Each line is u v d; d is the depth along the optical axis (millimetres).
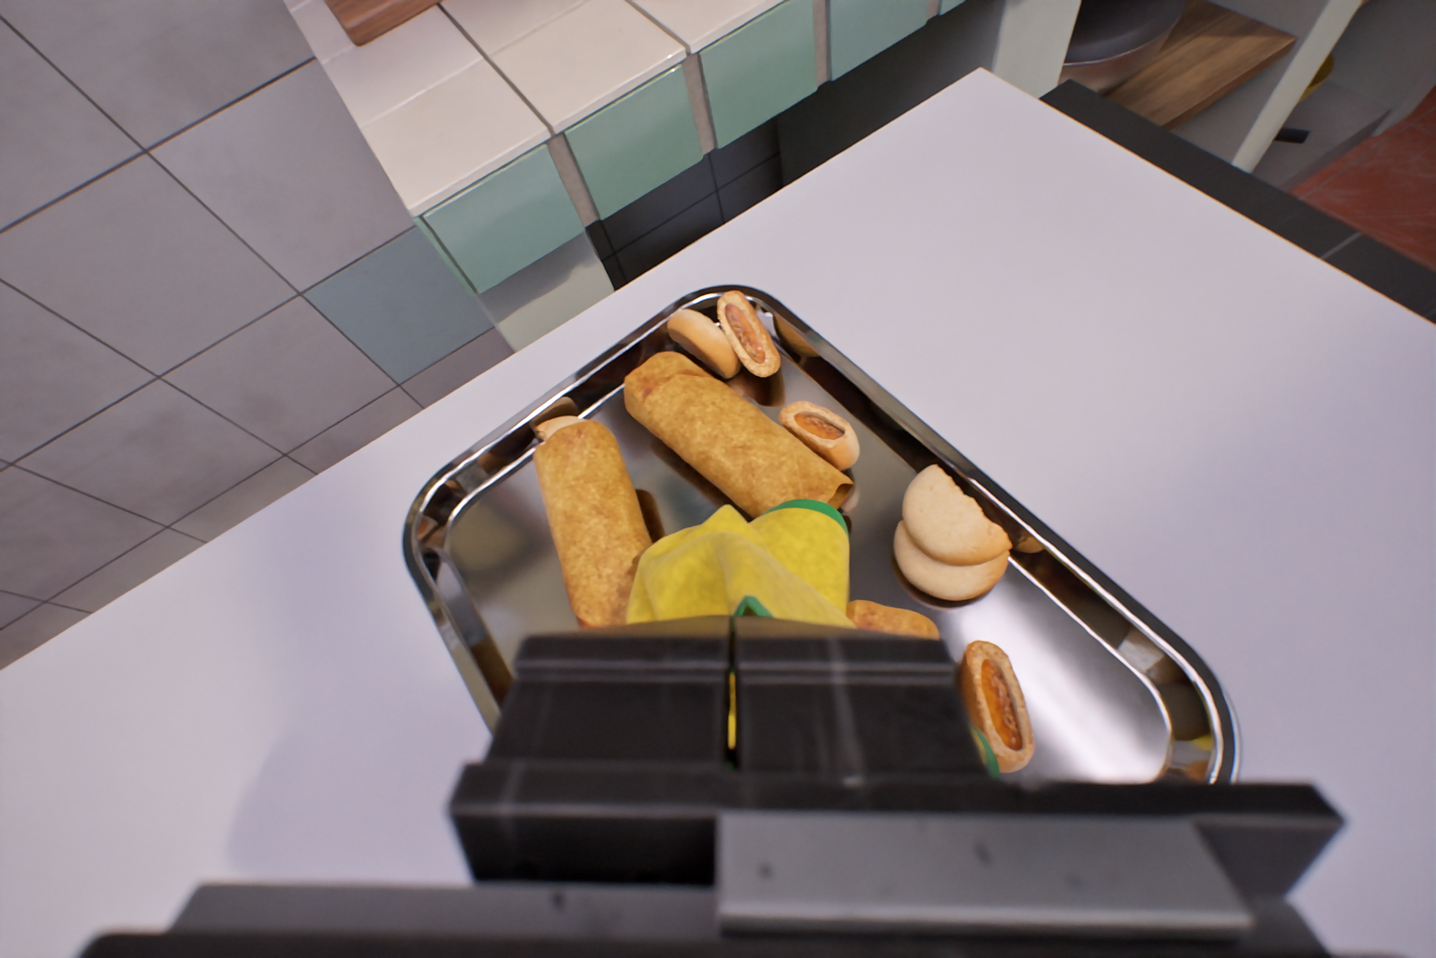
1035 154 394
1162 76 872
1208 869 50
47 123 579
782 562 253
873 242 389
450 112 406
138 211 660
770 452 292
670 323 355
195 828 311
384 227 801
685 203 1020
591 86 389
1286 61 883
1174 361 318
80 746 344
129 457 842
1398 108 1255
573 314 529
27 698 364
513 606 329
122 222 659
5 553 848
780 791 57
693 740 66
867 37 450
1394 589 257
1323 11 822
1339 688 246
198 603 370
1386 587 258
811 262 392
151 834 314
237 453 922
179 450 872
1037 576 283
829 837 53
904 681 72
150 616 372
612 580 275
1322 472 281
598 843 58
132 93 594
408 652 330
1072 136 395
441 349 976
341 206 757
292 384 889
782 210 416
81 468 819
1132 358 323
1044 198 378
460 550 350
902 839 53
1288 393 300
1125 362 322
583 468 295
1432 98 1324
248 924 53
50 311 682
